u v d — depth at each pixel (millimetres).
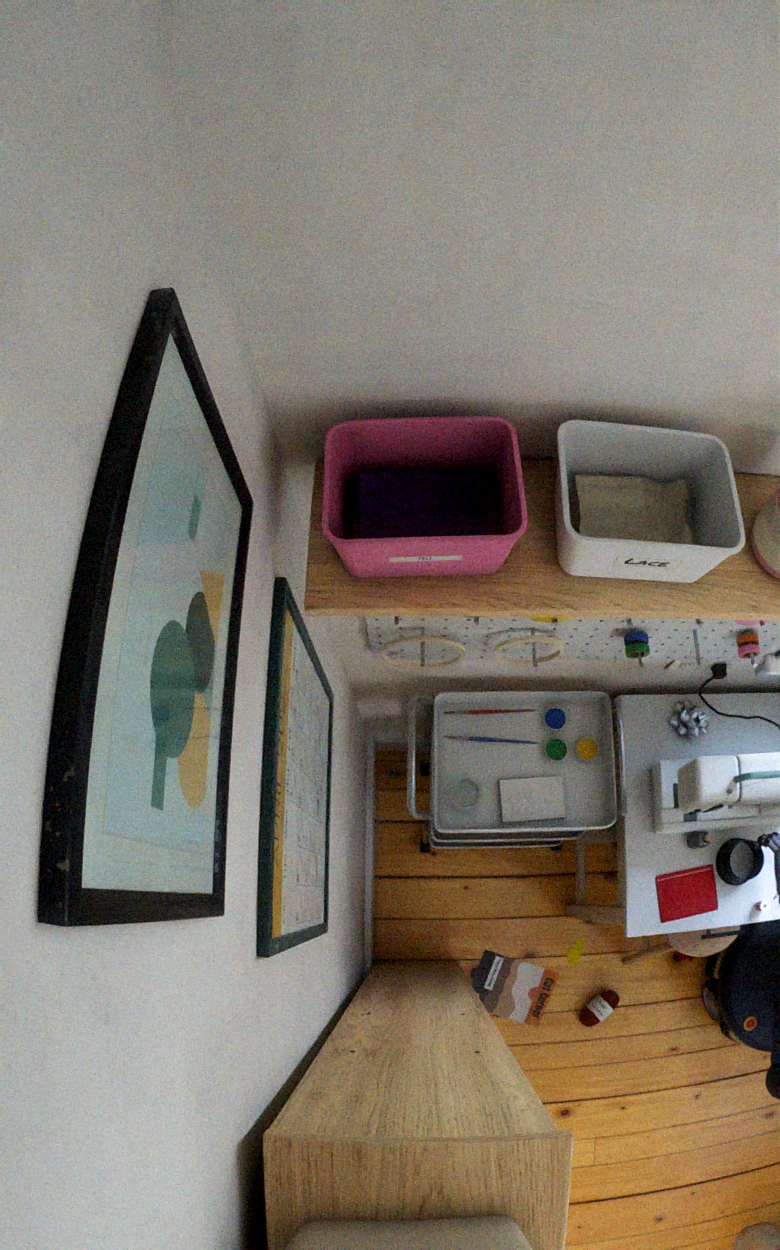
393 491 783
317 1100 667
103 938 334
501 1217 490
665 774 1585
